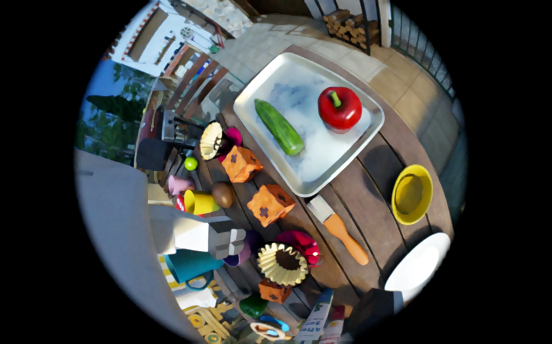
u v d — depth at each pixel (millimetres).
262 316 254
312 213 264
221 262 356
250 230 319
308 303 208
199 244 54
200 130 1923
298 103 314
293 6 1131
